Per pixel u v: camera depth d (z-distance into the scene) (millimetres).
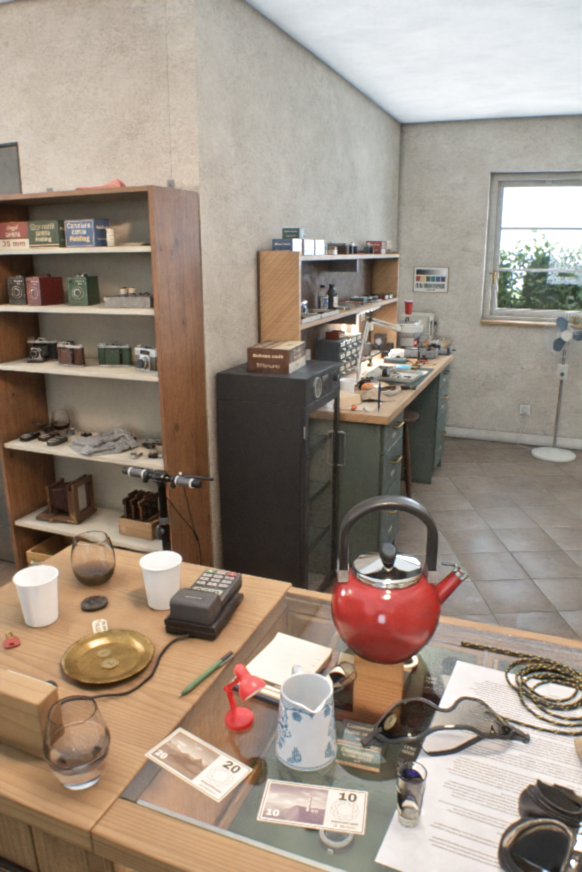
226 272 2688
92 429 2884
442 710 887
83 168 2582
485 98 4261
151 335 2639
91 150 2547
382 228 4939
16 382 2756
